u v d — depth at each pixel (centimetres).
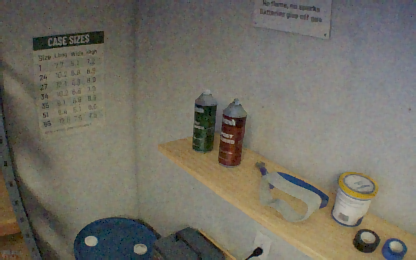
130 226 157.4
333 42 64.8
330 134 70.3
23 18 107.7
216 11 96.0
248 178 77.4
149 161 155.4
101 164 156.8
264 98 86.8
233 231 108.8
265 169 79.2
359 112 62.5
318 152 74.2
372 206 61.6
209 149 90.2
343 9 60.3
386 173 57.9
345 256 48.3
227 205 109.3
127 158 166.2
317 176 75.3
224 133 80.0
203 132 87.5
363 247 48.3
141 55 142.9
